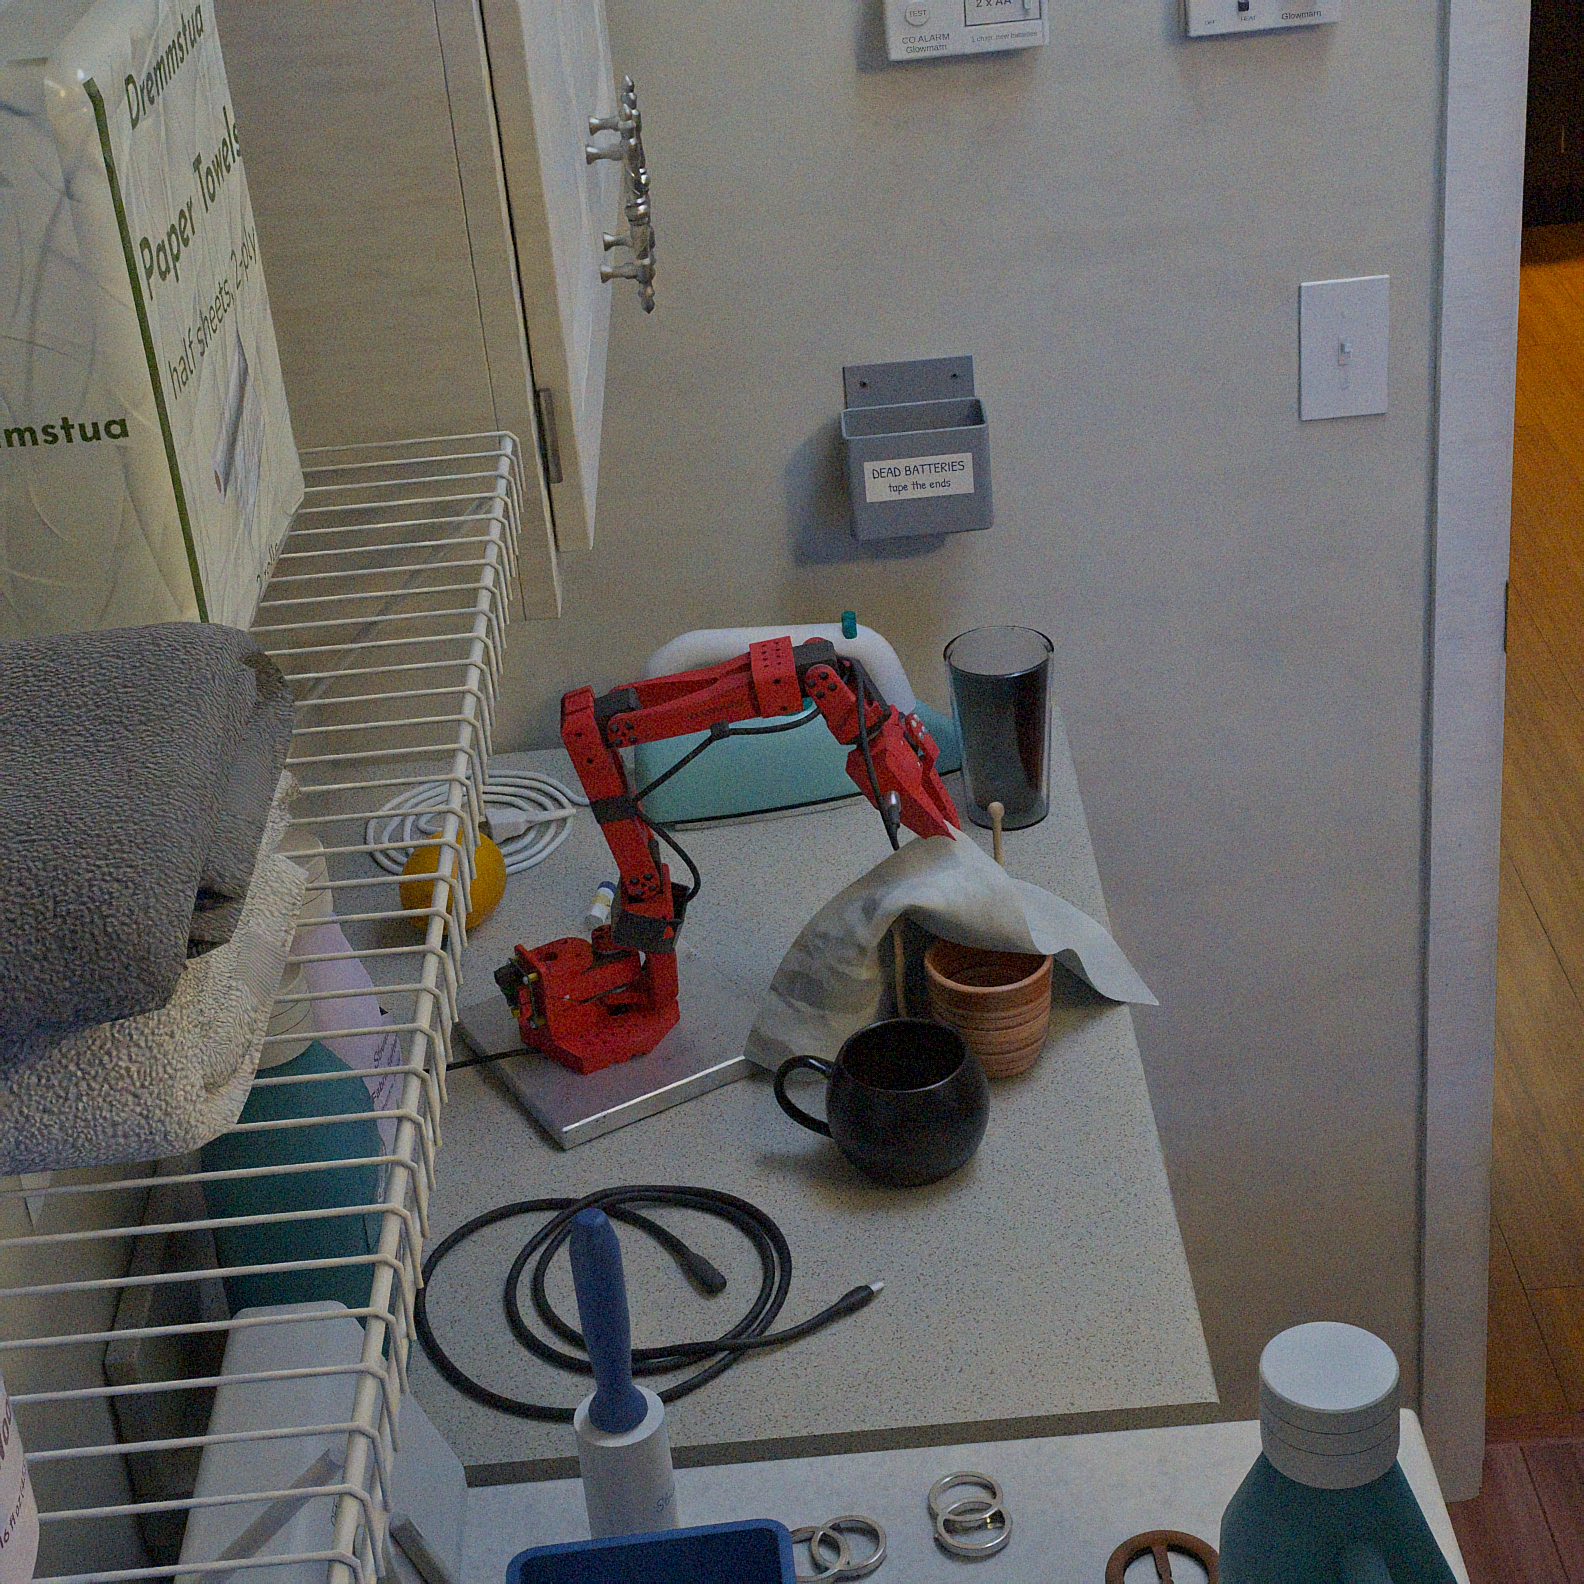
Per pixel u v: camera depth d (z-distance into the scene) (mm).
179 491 1217
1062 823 2327
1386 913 2627
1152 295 2344
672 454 2397
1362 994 2667
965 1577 1625
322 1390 1584
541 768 2480
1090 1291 1833
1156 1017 2673
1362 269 2340
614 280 2325
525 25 1488
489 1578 1656
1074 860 2277
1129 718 2525
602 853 2349
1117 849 2587
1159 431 2400
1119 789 2558
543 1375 1809
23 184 1141
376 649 2473
